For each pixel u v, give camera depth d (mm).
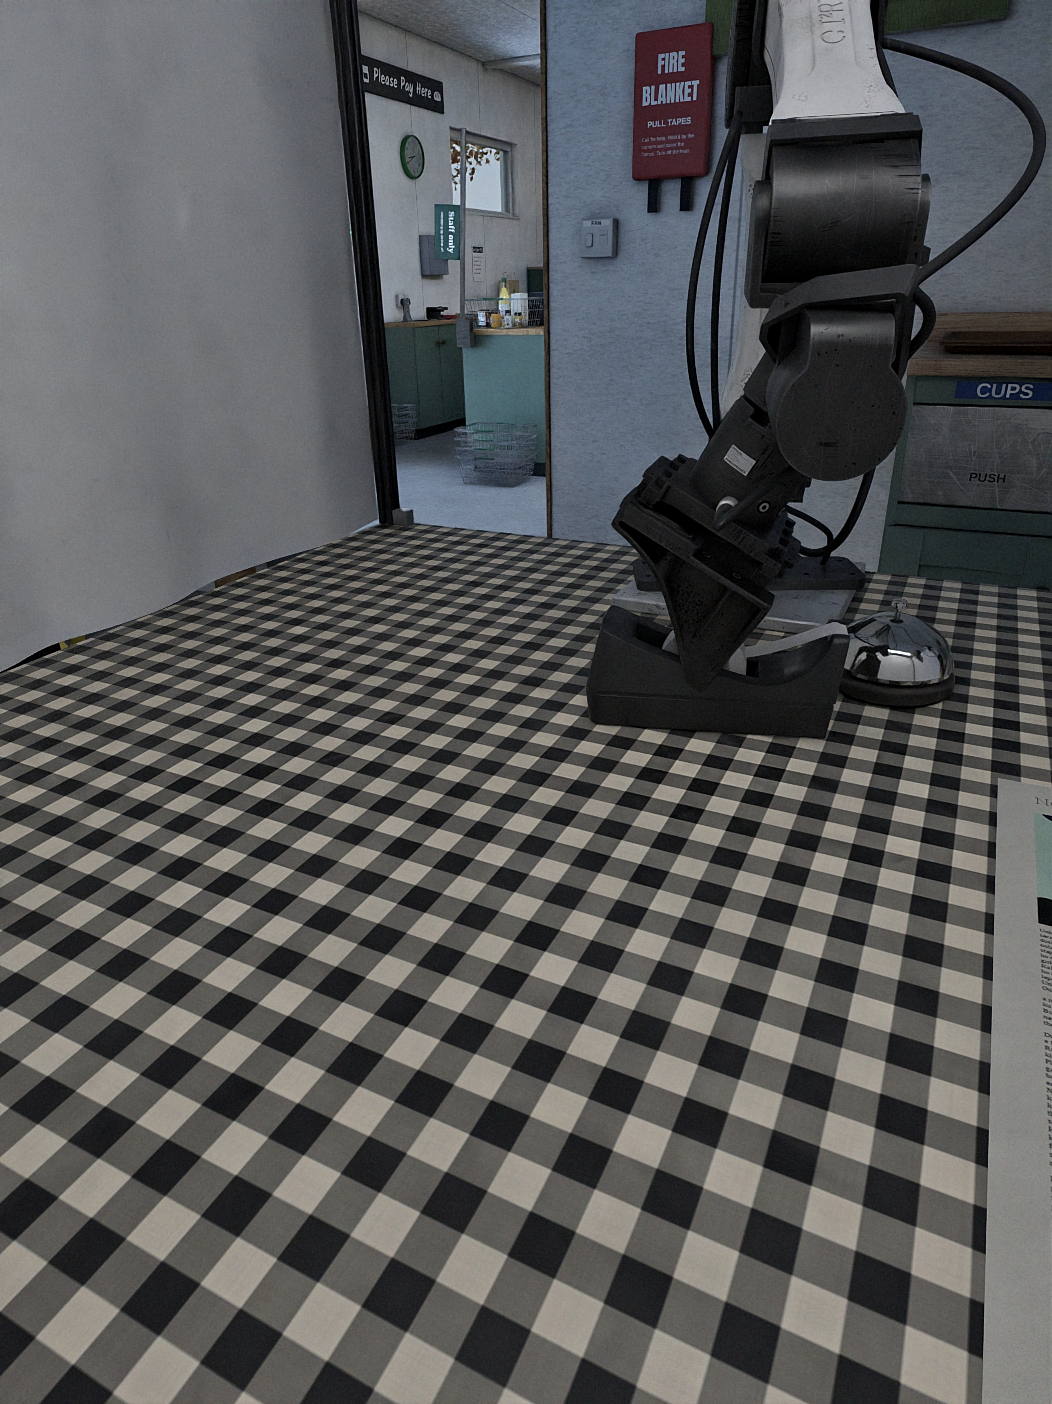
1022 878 413
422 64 6985
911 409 1645
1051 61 1720
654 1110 302
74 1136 298
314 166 886
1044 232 1827
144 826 471
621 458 2421
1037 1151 284
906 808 470
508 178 8606
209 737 564
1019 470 1608
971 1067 316
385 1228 266
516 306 5574
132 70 698
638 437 2377
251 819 475
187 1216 271
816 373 385
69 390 683
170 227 754
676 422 2316
